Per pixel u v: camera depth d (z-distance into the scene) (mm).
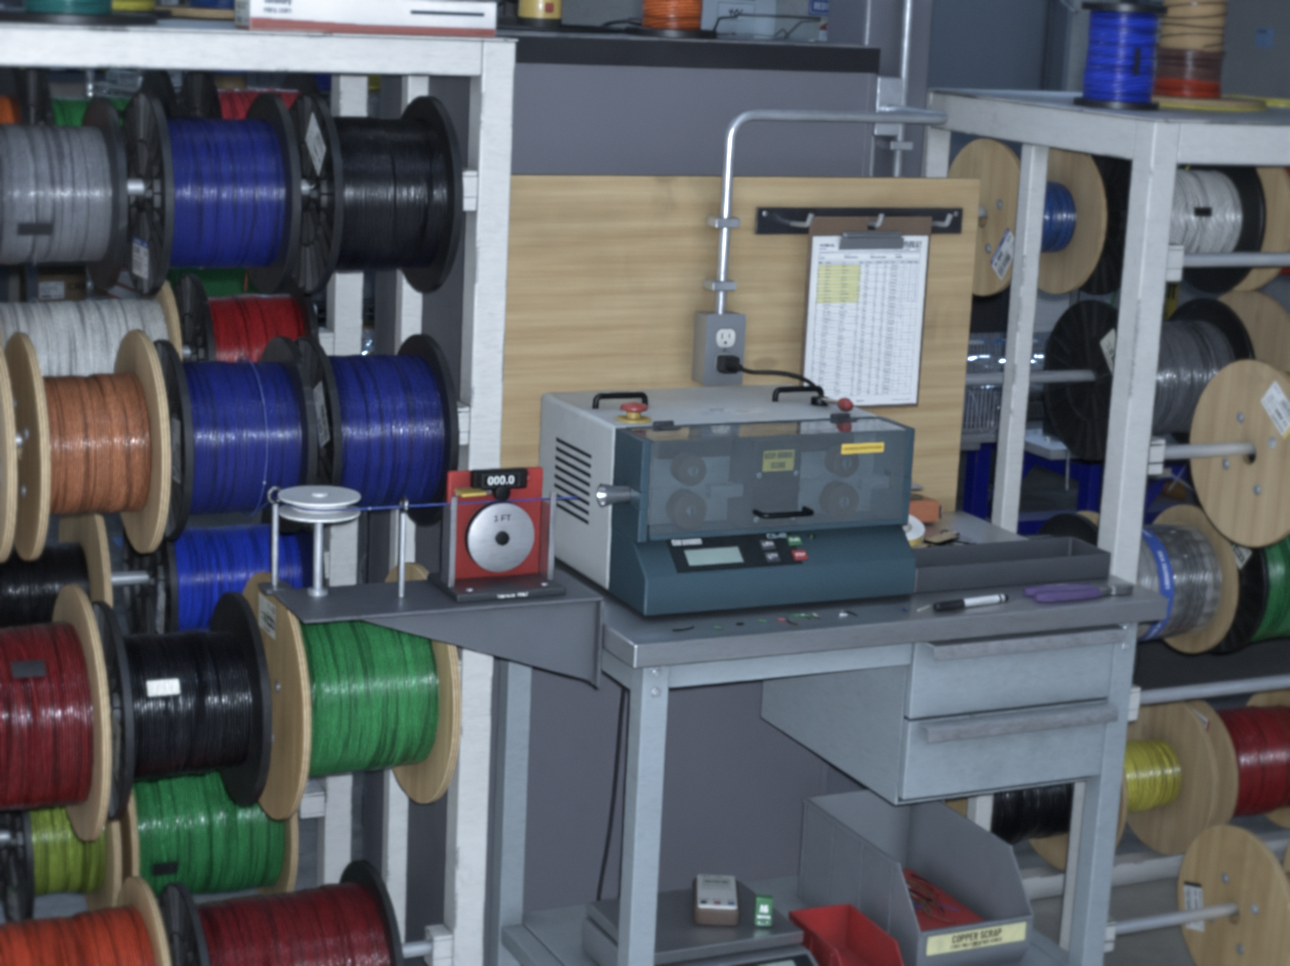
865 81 3824
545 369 3606
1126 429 3660
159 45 3064
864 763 3493
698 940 3471
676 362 3700
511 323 3564
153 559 3889
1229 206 4390
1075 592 3438
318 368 3220
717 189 3664
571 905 3929
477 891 3548
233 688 3239
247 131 3117
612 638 3174
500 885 3692
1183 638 4666
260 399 3173
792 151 3795
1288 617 4629
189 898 3344
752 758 4020
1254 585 4586
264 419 3165
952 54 11991
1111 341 4370
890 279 3790
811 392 3627
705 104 3709
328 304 3963
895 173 4028
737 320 3677
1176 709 4678
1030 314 3935
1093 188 4215
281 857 4001
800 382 3761
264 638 3353
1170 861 4768
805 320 3740
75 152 3008
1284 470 3730
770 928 3527
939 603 3340
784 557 3312
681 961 3456
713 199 3665
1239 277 4417
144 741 3186
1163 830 4735
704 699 3952
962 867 3790
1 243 2942
